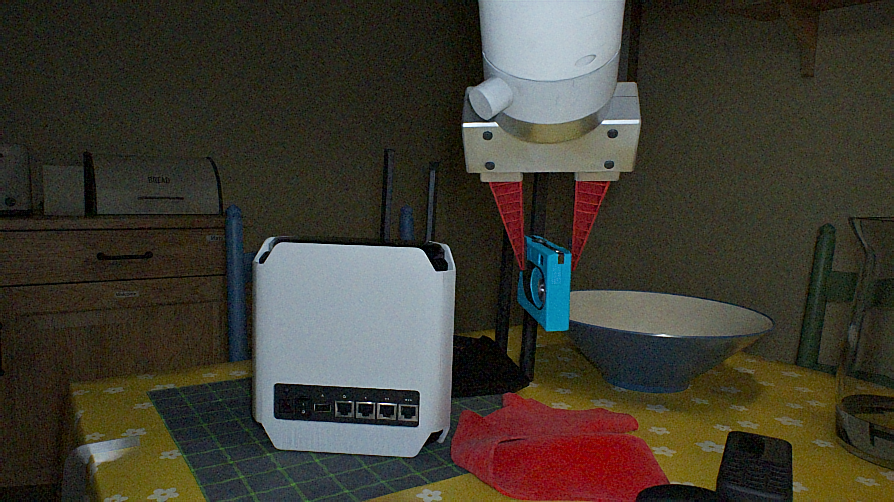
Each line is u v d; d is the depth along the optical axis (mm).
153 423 604
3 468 1698
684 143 1868
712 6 1781
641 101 1989
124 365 1832
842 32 1508
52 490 1093
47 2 1994
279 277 534
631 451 519
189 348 1924
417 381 537
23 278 1676
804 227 1594
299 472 514
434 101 2786
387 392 542
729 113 1749
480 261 2693
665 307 882
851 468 558
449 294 539
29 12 1972
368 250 527
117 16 2101
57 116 2041
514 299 2519
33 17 1979
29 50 1983
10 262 1656
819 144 1558
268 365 543
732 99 1740
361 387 540
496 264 2605
